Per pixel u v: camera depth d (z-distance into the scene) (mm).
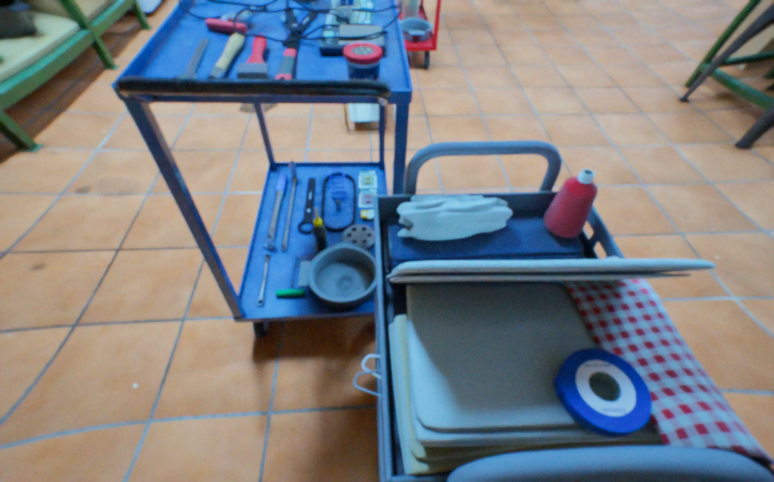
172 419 1059
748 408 1147
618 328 413
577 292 443
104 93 2138
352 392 1120
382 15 921
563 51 2759
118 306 1280
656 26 3081
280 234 1344
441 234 603
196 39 790
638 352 394
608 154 1950
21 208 1552
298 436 1040
